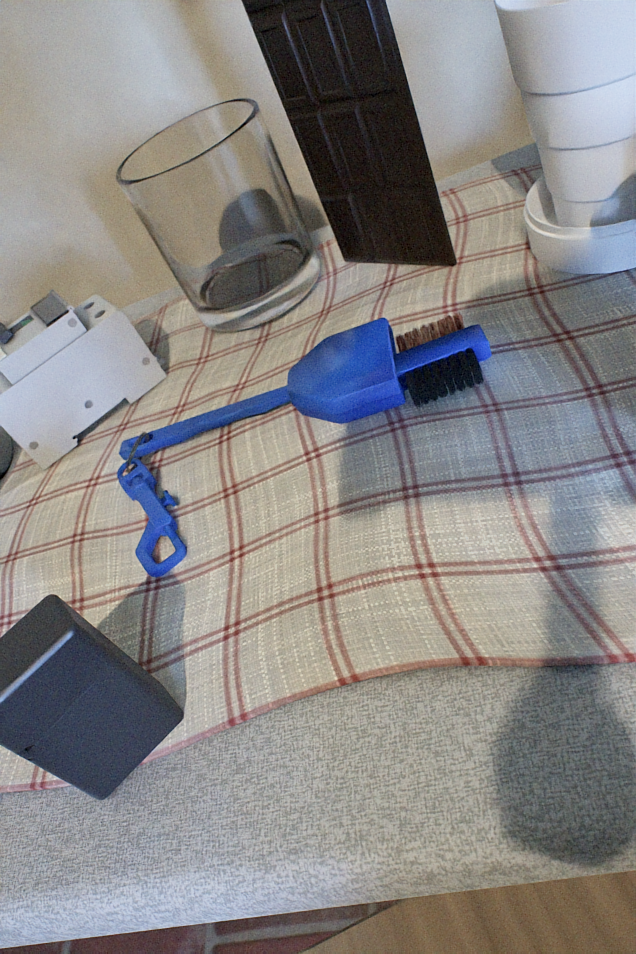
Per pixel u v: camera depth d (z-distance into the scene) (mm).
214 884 192
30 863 216
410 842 178
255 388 343
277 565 257
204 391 357
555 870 171
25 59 445
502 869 172
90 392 361
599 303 286
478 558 225
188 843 200
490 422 262
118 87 457
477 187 390
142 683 210
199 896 193
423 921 277
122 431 365
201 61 447
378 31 274
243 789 205
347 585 238
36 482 365
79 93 459
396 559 236
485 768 182
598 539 213
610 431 238
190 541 285
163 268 548
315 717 211
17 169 493
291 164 493
